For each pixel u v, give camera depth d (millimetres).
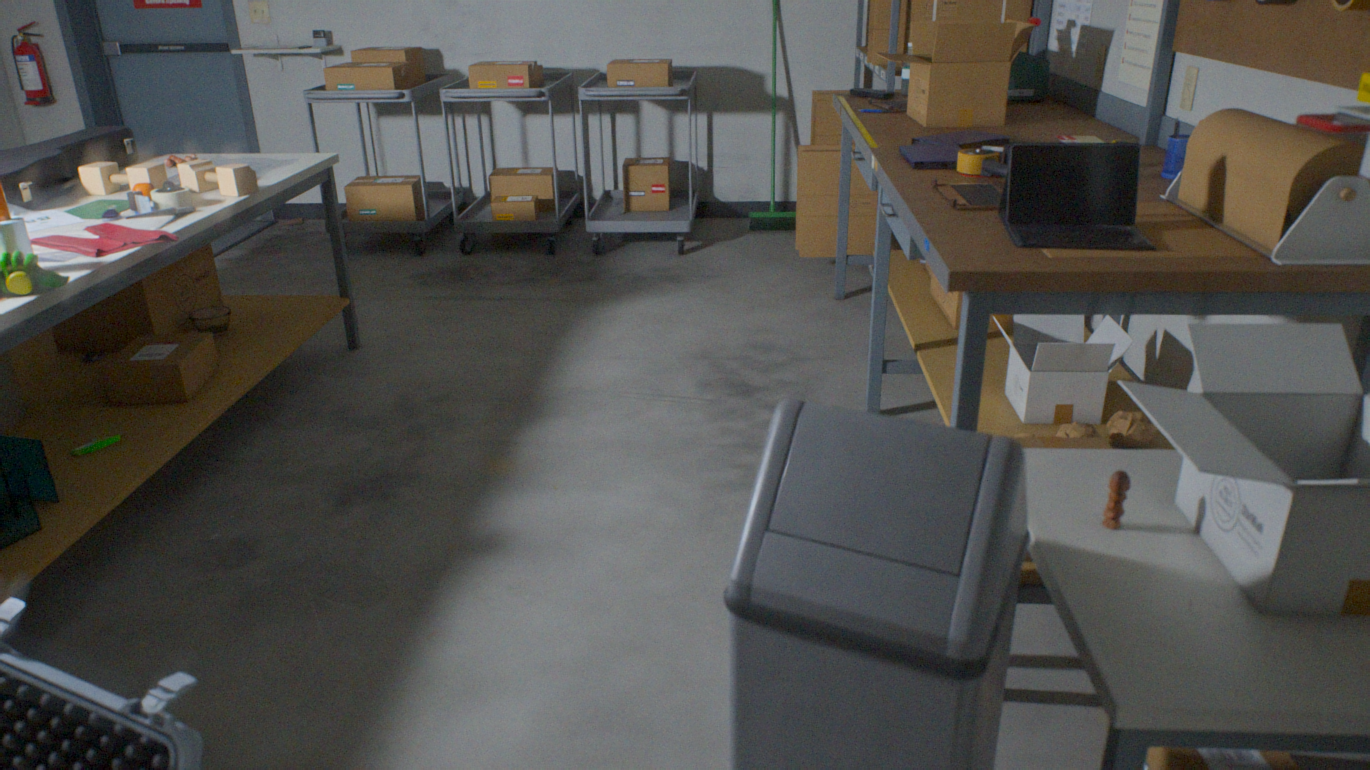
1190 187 2210
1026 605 2364
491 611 2380
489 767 1918
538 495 2893
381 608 2399
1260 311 1823
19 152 3155
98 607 2424
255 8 5637
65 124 5973
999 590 1278
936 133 3211
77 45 5788
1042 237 1982
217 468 3086
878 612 1268
